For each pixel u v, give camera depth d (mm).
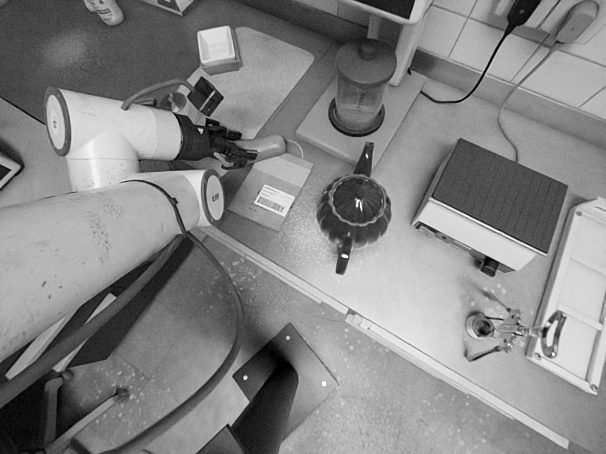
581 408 433
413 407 1200
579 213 523
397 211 556
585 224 529
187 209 293
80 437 1188
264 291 1385
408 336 476
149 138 366
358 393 1225
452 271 512
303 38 730
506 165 474
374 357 1271
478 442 1150
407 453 1144
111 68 710
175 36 745
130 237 199
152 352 1300
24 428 1204
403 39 517
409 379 1237
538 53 517
